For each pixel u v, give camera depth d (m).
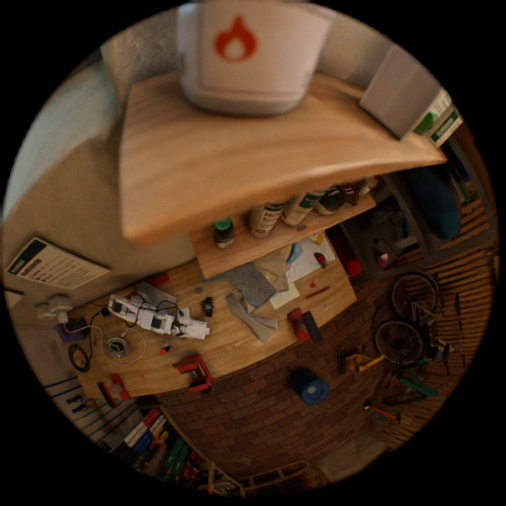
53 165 0.105
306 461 0.834
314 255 0.785
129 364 0.534
